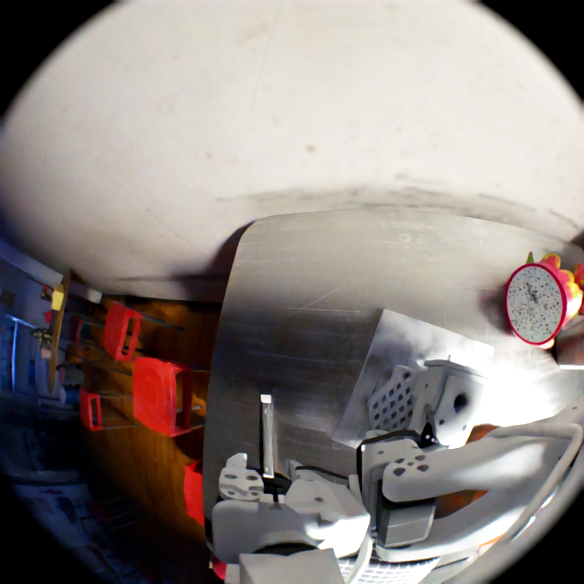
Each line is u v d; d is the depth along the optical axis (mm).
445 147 146
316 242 257
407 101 113
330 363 203
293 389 203
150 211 331
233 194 291
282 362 217
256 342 234
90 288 1572
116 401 1225
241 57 88
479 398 83
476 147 124
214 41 64
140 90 93
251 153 213
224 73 104
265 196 292
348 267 233
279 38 70
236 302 261
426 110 114
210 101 135
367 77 101
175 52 64
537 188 109
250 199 301
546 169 73
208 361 1080
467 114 93
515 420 103
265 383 214
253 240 290
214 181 263
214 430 208
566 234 120
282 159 221
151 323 1343
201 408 979
